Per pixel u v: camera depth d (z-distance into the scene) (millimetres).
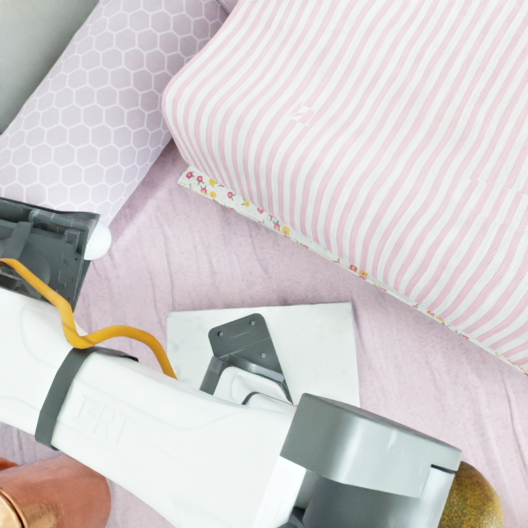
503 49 448
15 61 673
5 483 491
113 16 610
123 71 603
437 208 402
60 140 593
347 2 462
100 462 239
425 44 455
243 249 688
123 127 611
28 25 662
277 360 631
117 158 618
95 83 599
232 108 436
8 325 274
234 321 645
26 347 268
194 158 508
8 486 488
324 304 647
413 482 237
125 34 604
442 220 398
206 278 687
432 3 456
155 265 696
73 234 458
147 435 233
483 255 389
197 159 505
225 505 214
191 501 219
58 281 473
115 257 705
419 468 239
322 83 454
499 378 622
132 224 708
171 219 707
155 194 712
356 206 413
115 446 236
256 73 456
